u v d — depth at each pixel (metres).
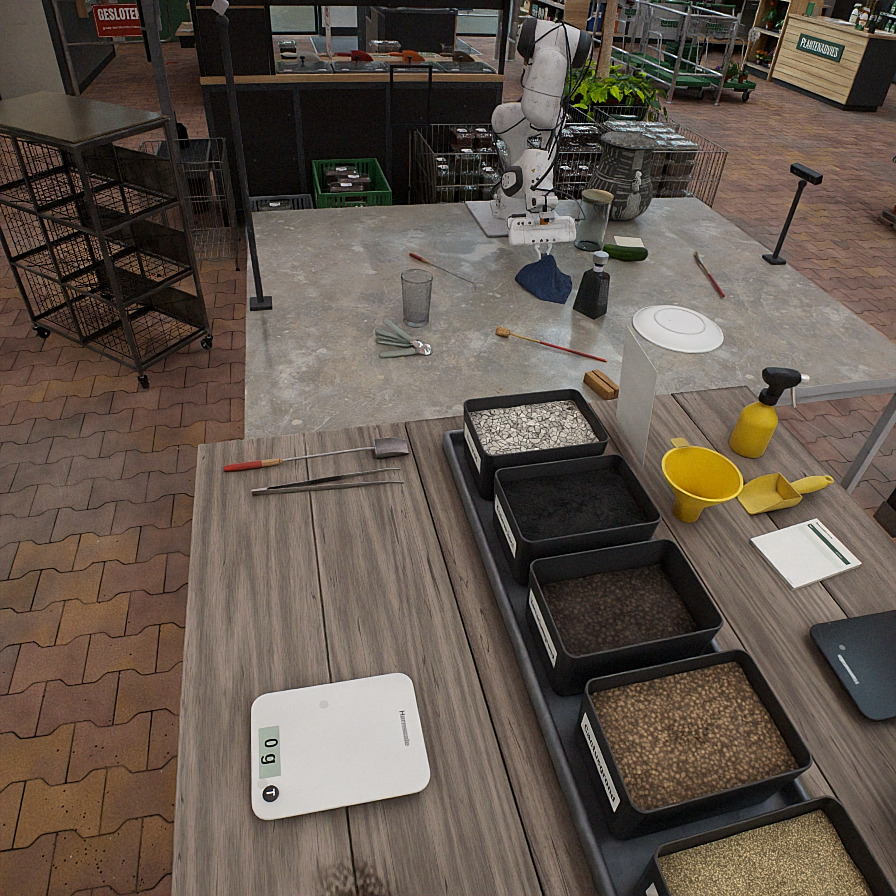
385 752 0.738
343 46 9.356
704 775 0.664
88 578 2.015
